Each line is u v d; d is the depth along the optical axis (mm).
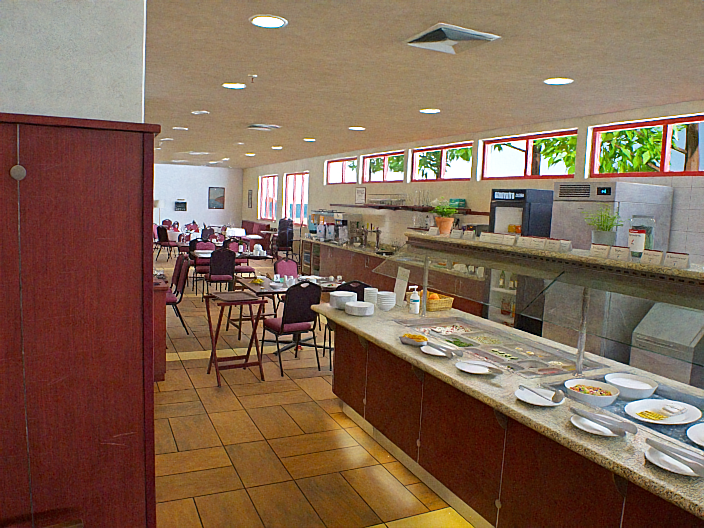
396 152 9773
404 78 4564
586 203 4845
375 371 3750
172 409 4339
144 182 1667
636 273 2239
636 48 3356
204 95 5685
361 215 10763
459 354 2912
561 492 2227
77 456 1684
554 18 2928
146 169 1665
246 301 4955
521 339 3462
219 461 3514
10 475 1606
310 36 3493
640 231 2429
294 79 4780
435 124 7075
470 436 2791
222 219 19605
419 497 3181
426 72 4319
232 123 7782
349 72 4438
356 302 4072
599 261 2376
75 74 1613
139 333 1723
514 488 2488
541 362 3043
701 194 4684
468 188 7767
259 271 12906
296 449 3745
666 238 4926
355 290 5488
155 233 14834
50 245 1584
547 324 5292
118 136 1627
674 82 4138
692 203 4763
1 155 1501
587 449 1862
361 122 7200
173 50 3935
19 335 1576
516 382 2565
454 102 5514
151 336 1732
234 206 19731
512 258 2907
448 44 3446
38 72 1570
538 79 4345
